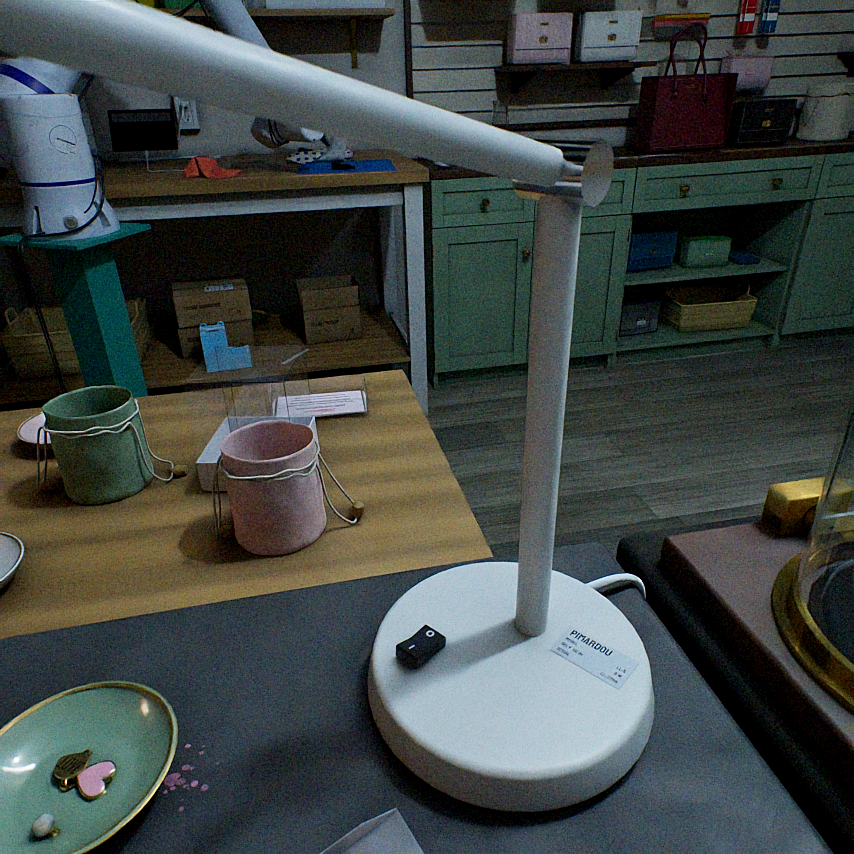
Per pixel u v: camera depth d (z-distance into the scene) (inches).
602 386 109.27
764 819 10.78
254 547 19.27
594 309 109.06
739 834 10.58
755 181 104.86
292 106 5.60
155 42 4.63
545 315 10.00
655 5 105.58
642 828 10.68
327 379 30.48
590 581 15.75
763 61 108.93
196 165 81.52
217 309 95.18
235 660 13.91
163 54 4.70
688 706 12.65
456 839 10.59
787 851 10.36
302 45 98.45
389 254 111.62
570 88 108.41
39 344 89.69
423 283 91.08
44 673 13.78
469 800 10.82
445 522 20.55
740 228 124.73
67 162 57.31
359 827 10.32
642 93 102.92
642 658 12.48
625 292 127.75
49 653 14.25
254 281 112.33
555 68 97.81
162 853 10.55
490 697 11.78
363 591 15.64
